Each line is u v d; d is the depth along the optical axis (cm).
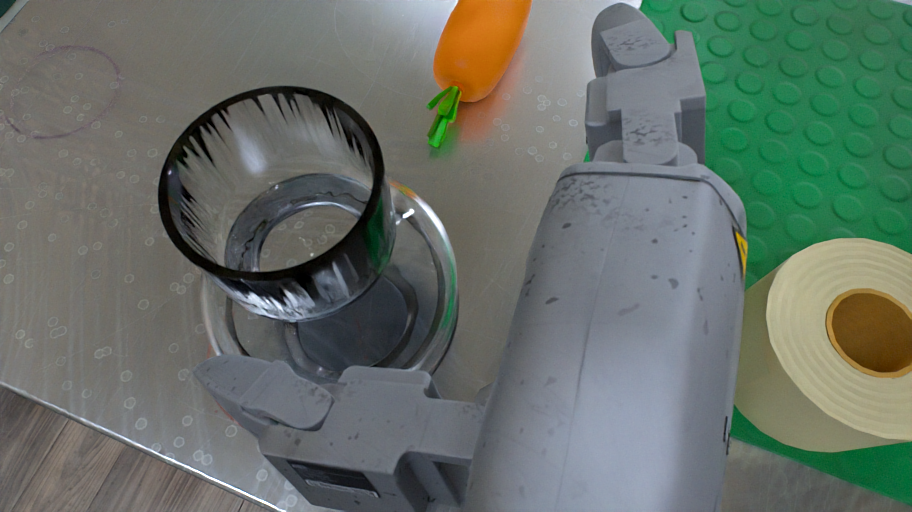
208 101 33.5
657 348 8.9
